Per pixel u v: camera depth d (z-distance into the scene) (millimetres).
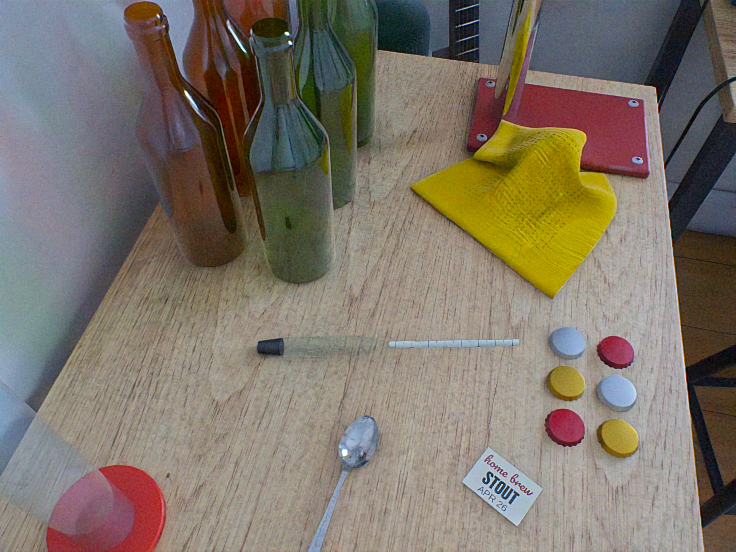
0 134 432
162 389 506
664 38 1278
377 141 691
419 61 782
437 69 772
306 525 443
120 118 577
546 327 545
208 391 506
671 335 540
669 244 603
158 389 506
